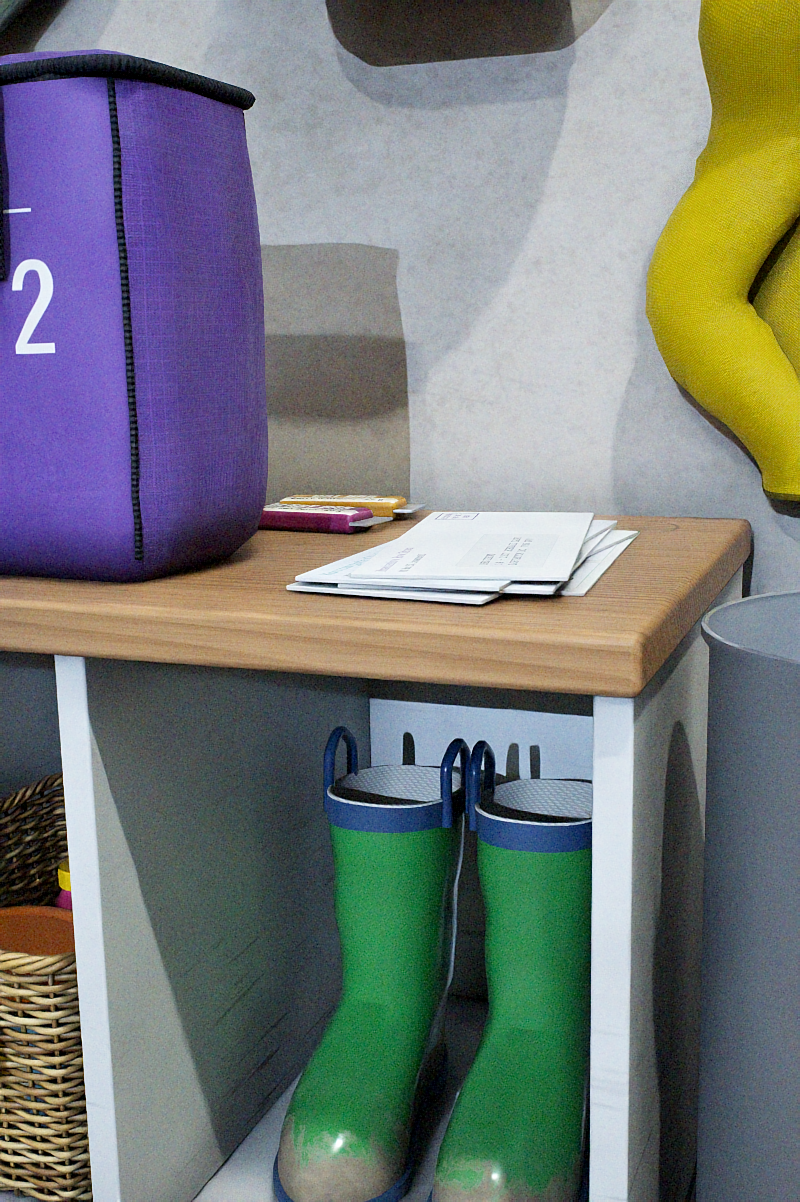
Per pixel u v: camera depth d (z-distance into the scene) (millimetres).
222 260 700
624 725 570
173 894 760
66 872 1014
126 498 674
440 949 856
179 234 670
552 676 565
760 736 565
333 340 1014
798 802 551
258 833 858
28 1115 778
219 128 701
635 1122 622
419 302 984
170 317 668
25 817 1036
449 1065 945
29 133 650
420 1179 816
